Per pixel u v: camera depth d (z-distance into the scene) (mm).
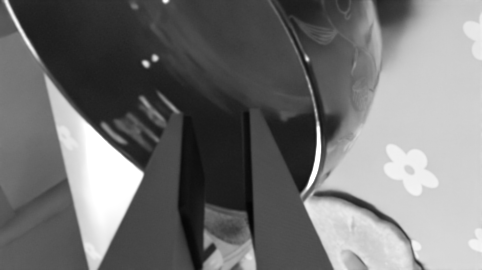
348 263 348
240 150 258
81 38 242
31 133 1503
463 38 235
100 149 407
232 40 256
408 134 278
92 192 449
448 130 266
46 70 233
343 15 182
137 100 254
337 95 185
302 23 169
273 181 155
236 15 247
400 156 288
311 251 142
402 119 274
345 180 316
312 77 174
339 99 186
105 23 247
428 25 239
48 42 232
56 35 234
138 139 250
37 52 230
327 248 347
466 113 256
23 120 1460
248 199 152
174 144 161
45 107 1499
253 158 160
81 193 458
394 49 253
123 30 252
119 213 451
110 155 406
